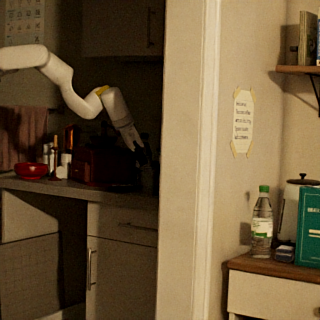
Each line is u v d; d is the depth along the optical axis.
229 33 1.841
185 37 1.736
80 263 3.217
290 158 2.226
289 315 1.771
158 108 2.985
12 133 3.379
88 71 3.196
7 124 3.416
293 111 2.210
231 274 1.864
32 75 3.405
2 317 2.730
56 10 3.291
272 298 1.797
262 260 1.869
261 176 2.109
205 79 1.720
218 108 1.817
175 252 1.792
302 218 1.803
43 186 2.562
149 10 2.563
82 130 3.056
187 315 1.783
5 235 2.762
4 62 2.227
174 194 1.784
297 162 2.213
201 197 1.750
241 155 1.967
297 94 2.198
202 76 1.721
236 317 1.902
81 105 2.270
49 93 3.345
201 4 1.703
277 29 2.136
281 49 2.177
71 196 2.485
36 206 2.917
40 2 3.348
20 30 3.435
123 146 3.105
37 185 2.580
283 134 2.235
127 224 2.349
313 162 2.181
